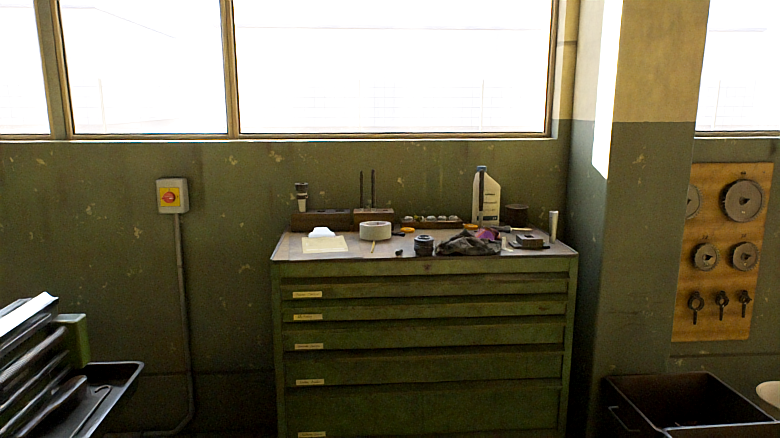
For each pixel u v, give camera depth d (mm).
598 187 1942
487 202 2080
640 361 2026
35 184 2076
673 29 1782
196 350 2261
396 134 2211
